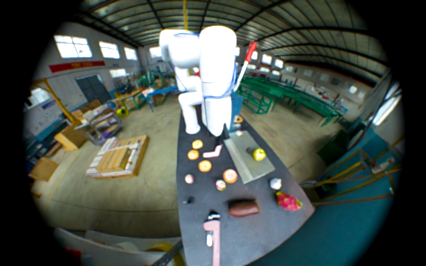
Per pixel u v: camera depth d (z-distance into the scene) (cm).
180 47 12.0
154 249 33.9
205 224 24.5
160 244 42.7
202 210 30.1
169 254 24.4
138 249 34.7
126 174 94.7
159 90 259.9
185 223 25.6
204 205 31.8
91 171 71.8
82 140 137.1
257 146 56.5
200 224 25.8
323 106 224.2
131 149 116.5
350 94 591.8
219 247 19.3
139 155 126.0
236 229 24.2
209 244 19.3
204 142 60.4
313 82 1264.9
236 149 50.4
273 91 224.9
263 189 36.2
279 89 355.5
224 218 27.8
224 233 23.3
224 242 20.7
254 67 1923.7
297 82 1755.6
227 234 23.0
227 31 8.5
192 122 62.2
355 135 108.0
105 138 144.4
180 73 40.5
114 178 94.6
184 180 40.0
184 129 71.3
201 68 14.0
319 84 1145.7
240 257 16.0
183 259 37.7
